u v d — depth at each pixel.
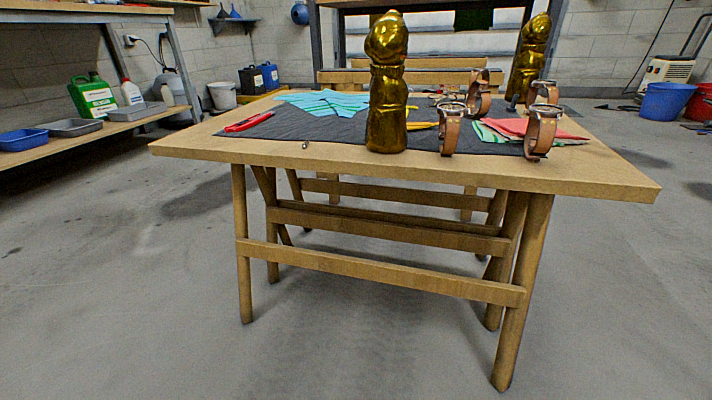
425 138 0.535
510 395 0.670
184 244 1.191
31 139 1.486
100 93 1.906
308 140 0.529
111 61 2.266
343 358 0.758
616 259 1.035
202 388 0.705
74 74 2.046
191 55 2.983
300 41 3.704
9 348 0.814
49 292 0.990
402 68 0.414
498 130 0.526
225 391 0.698
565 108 2.829
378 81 0.429
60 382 0.729
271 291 0.961
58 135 1.658
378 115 0.447
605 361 0.729
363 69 1.101
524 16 1.840
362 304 0.904
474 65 1.389
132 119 1.901
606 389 0.674
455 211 1.335
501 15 3.048
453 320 0.844
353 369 0.733
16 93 1.775
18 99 1.786
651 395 0.660
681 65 2.563
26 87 1.815
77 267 1.093
